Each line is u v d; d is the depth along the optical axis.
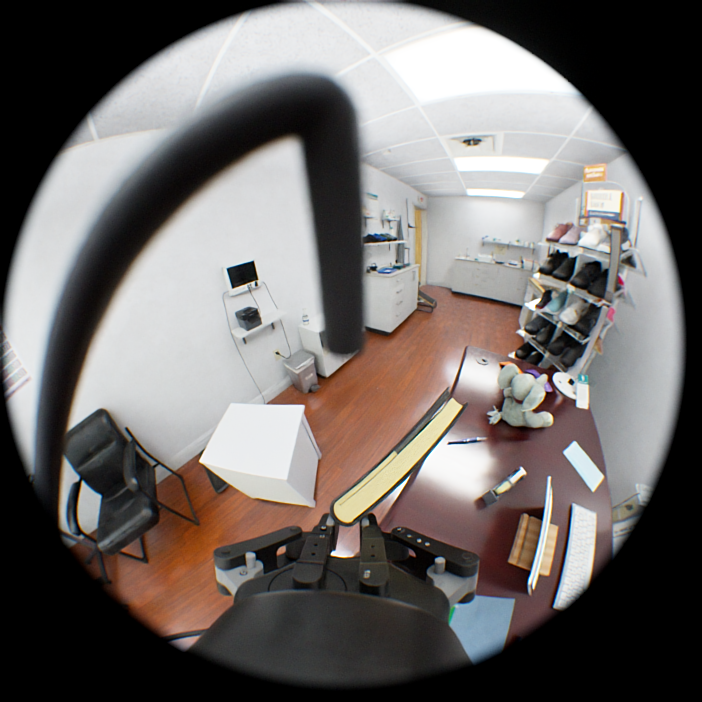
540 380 0.424
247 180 1.016
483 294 3.535
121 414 0.719
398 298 2.482
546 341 0.833
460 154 1.277
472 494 0.346
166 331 0.934
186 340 1.062
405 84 0.471
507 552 0.189
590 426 0.329
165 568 0.397
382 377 1.921
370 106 0.720
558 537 0.148
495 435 0.472
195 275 1.001
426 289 4.477
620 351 0.517
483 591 0.137
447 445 0.492
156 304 0.842
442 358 2.052
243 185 1.013
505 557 0.181
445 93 0.481
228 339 1.326
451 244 3.944
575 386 0.488
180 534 0.633
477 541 0.241
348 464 1.172
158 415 0.952
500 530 0.240
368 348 2.424
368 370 2.046
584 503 0.167
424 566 0.053
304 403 1.725
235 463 0.672
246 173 0.985
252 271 1.281
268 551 0.061
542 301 0.827
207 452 0.709
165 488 0.897
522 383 0.428
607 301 0.273
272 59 0.261
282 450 0.736
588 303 0.537
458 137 1.013
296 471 0.777
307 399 1.767
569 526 0.150
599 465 0.212
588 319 0.500
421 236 4.209
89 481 0.367
